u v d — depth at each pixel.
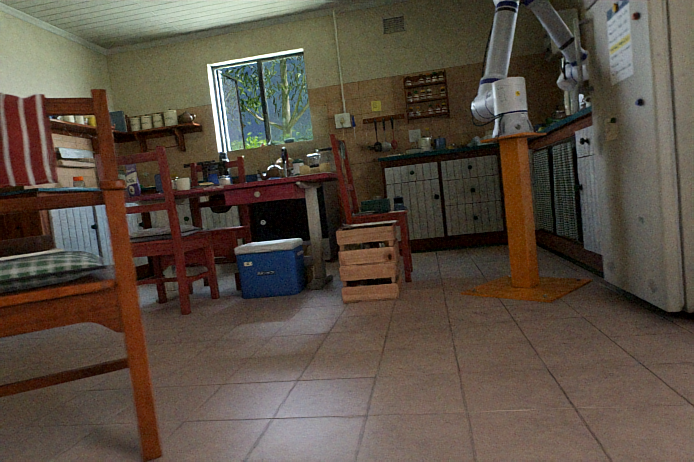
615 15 1.864
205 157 5.222
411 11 4.737
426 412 1.232
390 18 4.763
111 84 5.327
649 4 1.610
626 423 1.070
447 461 1.002
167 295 3.323
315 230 3.204
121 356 2.068
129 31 4.830
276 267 3.001
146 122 5.136
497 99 2.387
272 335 2.130
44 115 1.417
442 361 1.578
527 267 2.413
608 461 0.939
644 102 1.701
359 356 1.720
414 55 4.771
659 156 1.647
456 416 1.192
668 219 1.659
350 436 1.152
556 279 2.556
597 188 2.458
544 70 4.587
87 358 2.096
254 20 4.911
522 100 2.349
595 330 1.713
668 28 1.615
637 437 1.011
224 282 3.884
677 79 1.615
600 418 1.104
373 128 4.899
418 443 1.086
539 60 4.584
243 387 1.548
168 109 5.128
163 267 3.228
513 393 1.284
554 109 4.603
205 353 1.972
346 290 2.602
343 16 4.849
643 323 1.729
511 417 1.156
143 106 5.289
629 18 1.749
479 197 4.219
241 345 2.029
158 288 3.233
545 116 4.621
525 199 2.403
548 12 2.447
